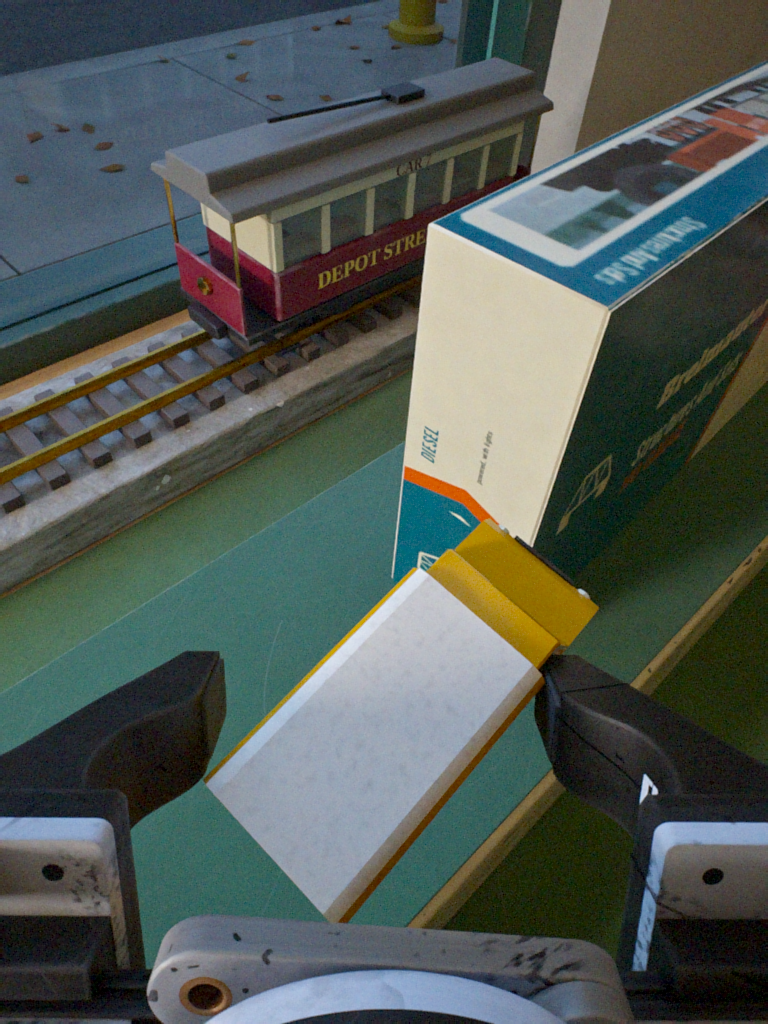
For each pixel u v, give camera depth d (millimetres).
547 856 386
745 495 433
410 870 284
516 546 203
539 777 311
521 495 269
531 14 770
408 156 534
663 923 99
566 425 234
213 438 533
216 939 80
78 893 98
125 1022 91
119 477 500
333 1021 68
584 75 814
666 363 278
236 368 568
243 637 350
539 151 905
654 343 251
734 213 245
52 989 93
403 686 158
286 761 149
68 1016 91
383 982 72
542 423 242
